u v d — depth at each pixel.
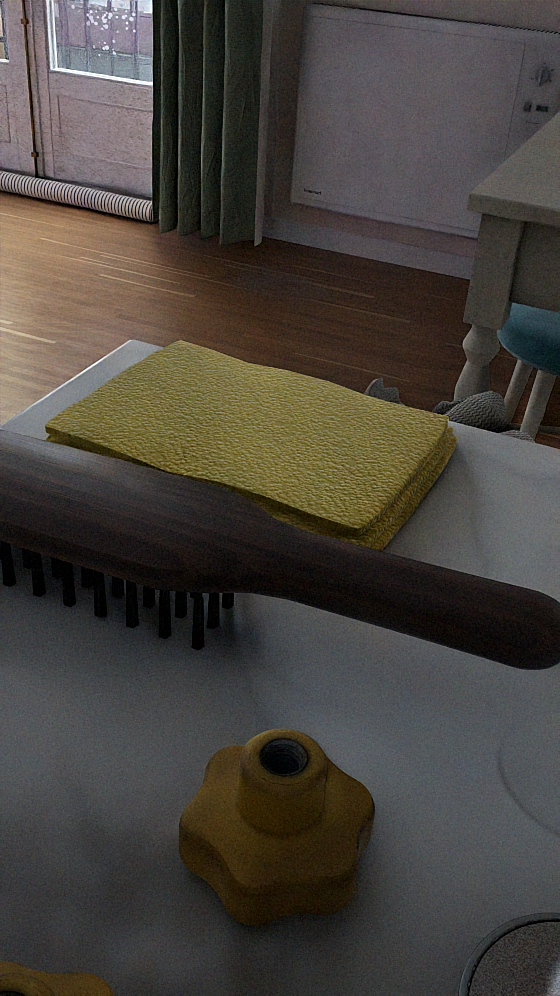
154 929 0.228
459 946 0.229
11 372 2.317
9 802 0.255
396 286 2.958
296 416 0.411
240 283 2.897
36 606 0.322
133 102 3.230
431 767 0.274
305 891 0.225
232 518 0.304
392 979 0.221
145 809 0.256
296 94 2.999
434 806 0.263
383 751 0.278
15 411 2.159
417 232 3.054
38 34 3.251
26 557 0.336
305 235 3.208
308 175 3.014
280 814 0.225
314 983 0.219
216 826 0.232
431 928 0.232
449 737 0.284
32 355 2.401
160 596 0.304
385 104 2.811
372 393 0.924
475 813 0.262
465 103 2.719
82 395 0.448
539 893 0.242
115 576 0.297
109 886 0.236
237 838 0.229
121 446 0.382
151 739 0.276
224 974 0.220
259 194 2.961
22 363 2.361
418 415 0.419
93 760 0.269
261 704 0.291
